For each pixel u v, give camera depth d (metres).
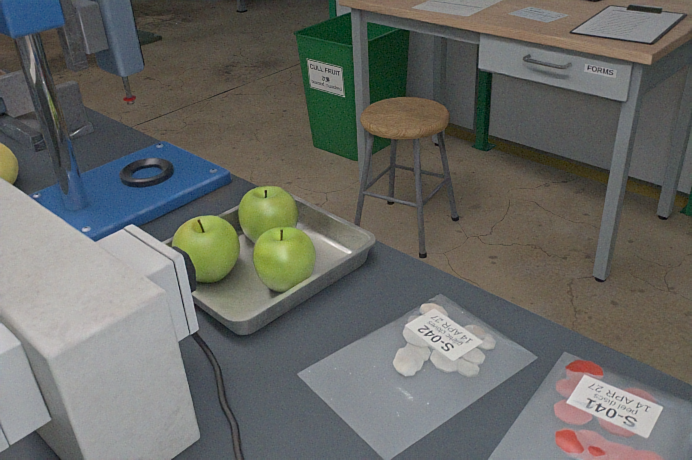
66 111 1.195
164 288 0.598
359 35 2.435
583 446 0.578
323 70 2.830
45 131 0.893
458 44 2.858
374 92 2.860
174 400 0.585
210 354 0.707
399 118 2.219
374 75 2.818
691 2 2.097
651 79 1.914
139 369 0.544
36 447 0.629
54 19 0.825
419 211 2.267
